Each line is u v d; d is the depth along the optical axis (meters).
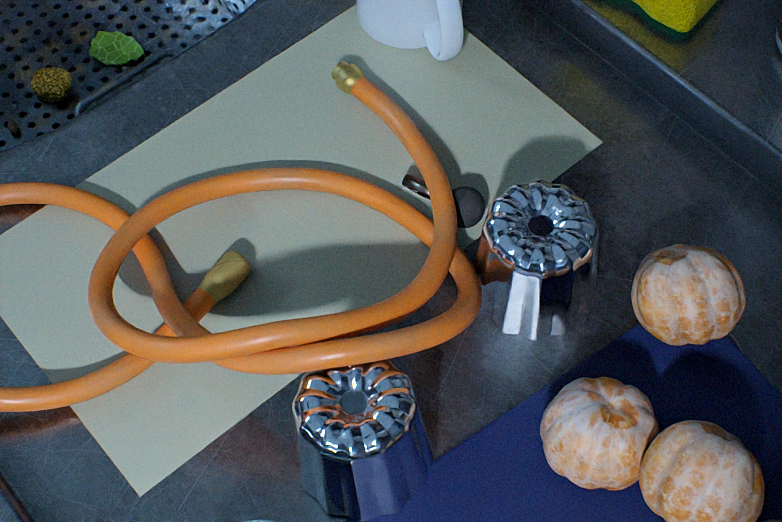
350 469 0.617
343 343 0.625
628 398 0.641
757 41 0.803
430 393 0.711
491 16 0.871
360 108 0.828
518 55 0.850
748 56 0.797
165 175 0.802
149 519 0.675
